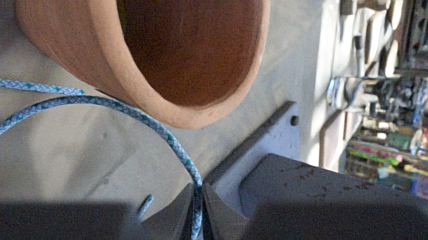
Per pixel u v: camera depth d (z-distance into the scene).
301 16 0.377
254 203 0.292
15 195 0.150
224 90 0.111
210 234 0.083
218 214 0.088
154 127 0.120
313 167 0.303
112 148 0.191
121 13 0.149
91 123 0.175
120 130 0.193
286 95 0.388
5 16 0.132
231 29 0.123
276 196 0.276
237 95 0.110
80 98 0.126
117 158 0.196
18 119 0.130
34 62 0.145
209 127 0.269
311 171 0.298
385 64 0.830
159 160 0.227
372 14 0.672
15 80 0.140
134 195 0.214
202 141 0.265
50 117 0.156
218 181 0.272
